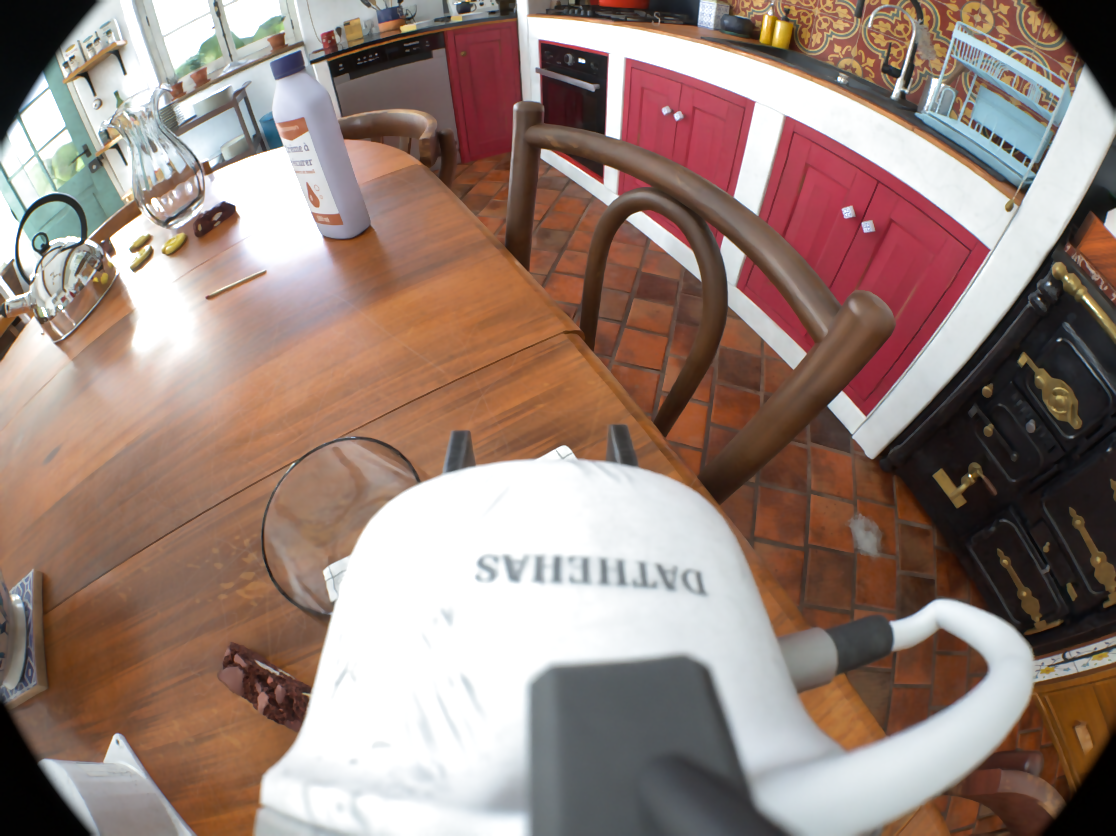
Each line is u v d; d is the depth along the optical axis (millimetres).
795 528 1011
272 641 205
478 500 59
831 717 179
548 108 1856
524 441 286
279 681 169
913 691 727
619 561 51
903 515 1007
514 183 401
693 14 1321
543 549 51
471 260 398
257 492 262
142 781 120
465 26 1525
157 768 136
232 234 489
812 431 1173
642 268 1588
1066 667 491
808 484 1084
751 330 1404
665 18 1229
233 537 242
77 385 336
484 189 1989
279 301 381
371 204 485
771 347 1360
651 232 1670
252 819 136
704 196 266
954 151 524
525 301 362
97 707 146
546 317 350
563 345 333
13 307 298
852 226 870
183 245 501
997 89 546
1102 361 370
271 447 283
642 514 59
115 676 166
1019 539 633
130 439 287
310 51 1728
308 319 362
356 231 430
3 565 183
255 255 442
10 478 248
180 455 278
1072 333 421
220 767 151
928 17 582
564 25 1359
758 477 1102
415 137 714
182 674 182
